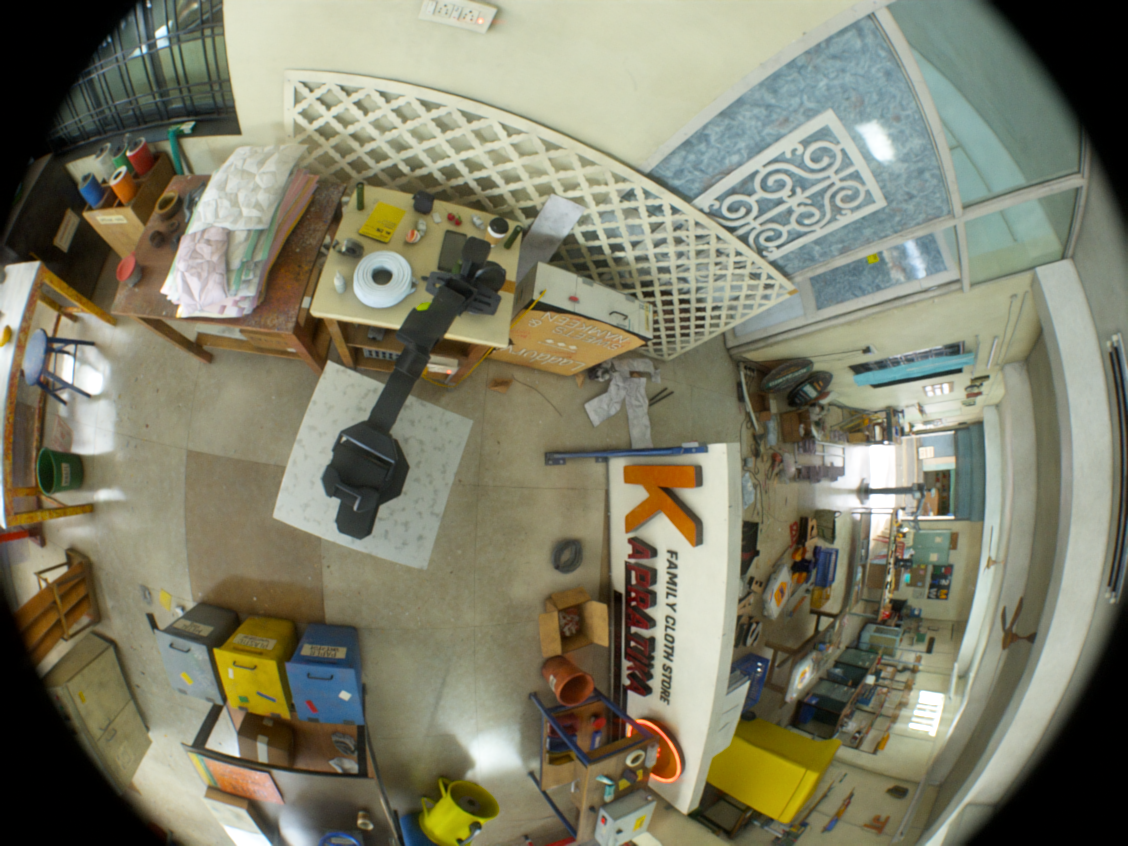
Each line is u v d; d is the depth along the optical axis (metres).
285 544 1.219
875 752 1.850
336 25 0.380
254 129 0.618
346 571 1.348
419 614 1.481
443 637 1.514
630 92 0.721
